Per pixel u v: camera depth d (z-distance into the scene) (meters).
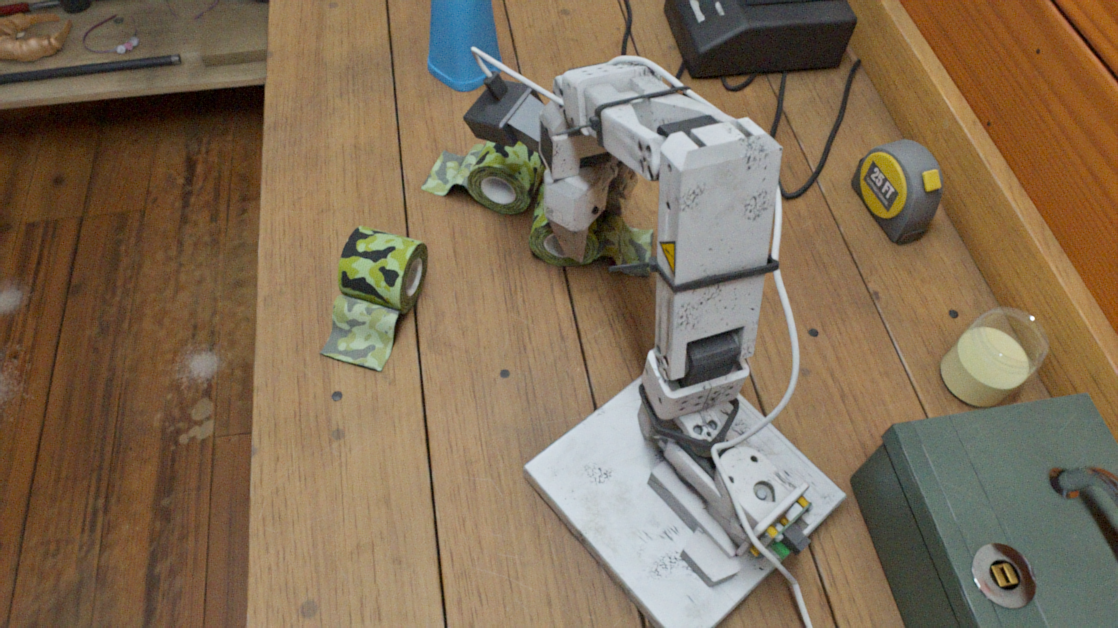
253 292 1.698
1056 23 0.578
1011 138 0.641
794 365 0.411
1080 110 0.567
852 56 0.822
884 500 0.512
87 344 1.608
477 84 0.761
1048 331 0.598
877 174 0.670
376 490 0.540
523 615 0.499
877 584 0.520
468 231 0.668
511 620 0.497
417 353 0.602
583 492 0.529
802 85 0.792
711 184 0.362
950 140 0.686
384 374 0.589
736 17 0.750
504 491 0.544
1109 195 0.552
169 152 1.910
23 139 1.913
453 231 0.667
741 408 0.570
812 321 0.634
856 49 0.817
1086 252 0.579
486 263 0.650
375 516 0.530
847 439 0.578
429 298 0.628
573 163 0.532
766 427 0.562
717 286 0.404
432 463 0.553
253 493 0.534
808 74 0.802
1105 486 0.433
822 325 0.632
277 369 0.587
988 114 0.665
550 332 0.616
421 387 0.590
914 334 0.632
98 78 1.675
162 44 1.744
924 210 0.654
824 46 0.775
